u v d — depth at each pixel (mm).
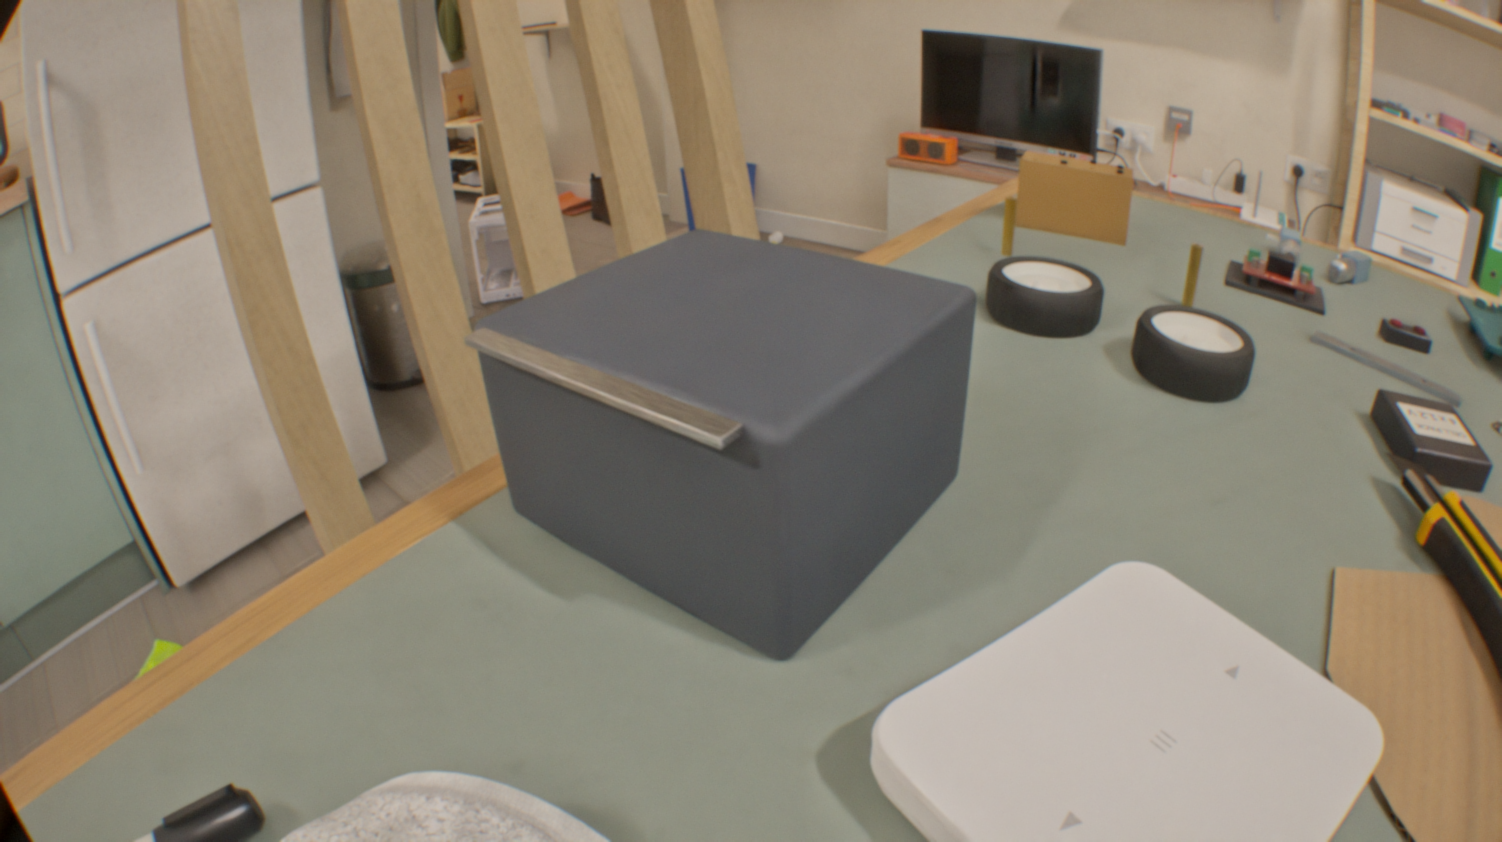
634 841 155
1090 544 242
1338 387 332
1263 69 1667
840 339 206
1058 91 1907
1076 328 378
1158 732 149
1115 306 421
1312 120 1635
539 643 211
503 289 2464
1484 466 233
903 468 228
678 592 217
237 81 320
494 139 471
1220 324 347
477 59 449
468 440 484
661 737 183
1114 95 2000
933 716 163
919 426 229
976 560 239
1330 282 480
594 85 521
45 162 733
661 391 185
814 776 172
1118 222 519
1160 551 235
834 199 2784
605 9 513
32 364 850
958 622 215
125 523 1087
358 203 1922
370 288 1784
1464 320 429
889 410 207
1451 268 1258
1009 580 230
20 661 893
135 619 1114
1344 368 351
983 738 156
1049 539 245
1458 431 256
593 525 230
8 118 916
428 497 273
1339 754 129
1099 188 513
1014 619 215
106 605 1103
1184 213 622
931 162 2112
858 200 2725
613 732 184
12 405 821
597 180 3249
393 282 1814
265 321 363
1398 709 154
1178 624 179
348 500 418
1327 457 276
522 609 223
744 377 189
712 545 197
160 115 906
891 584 231
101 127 811
